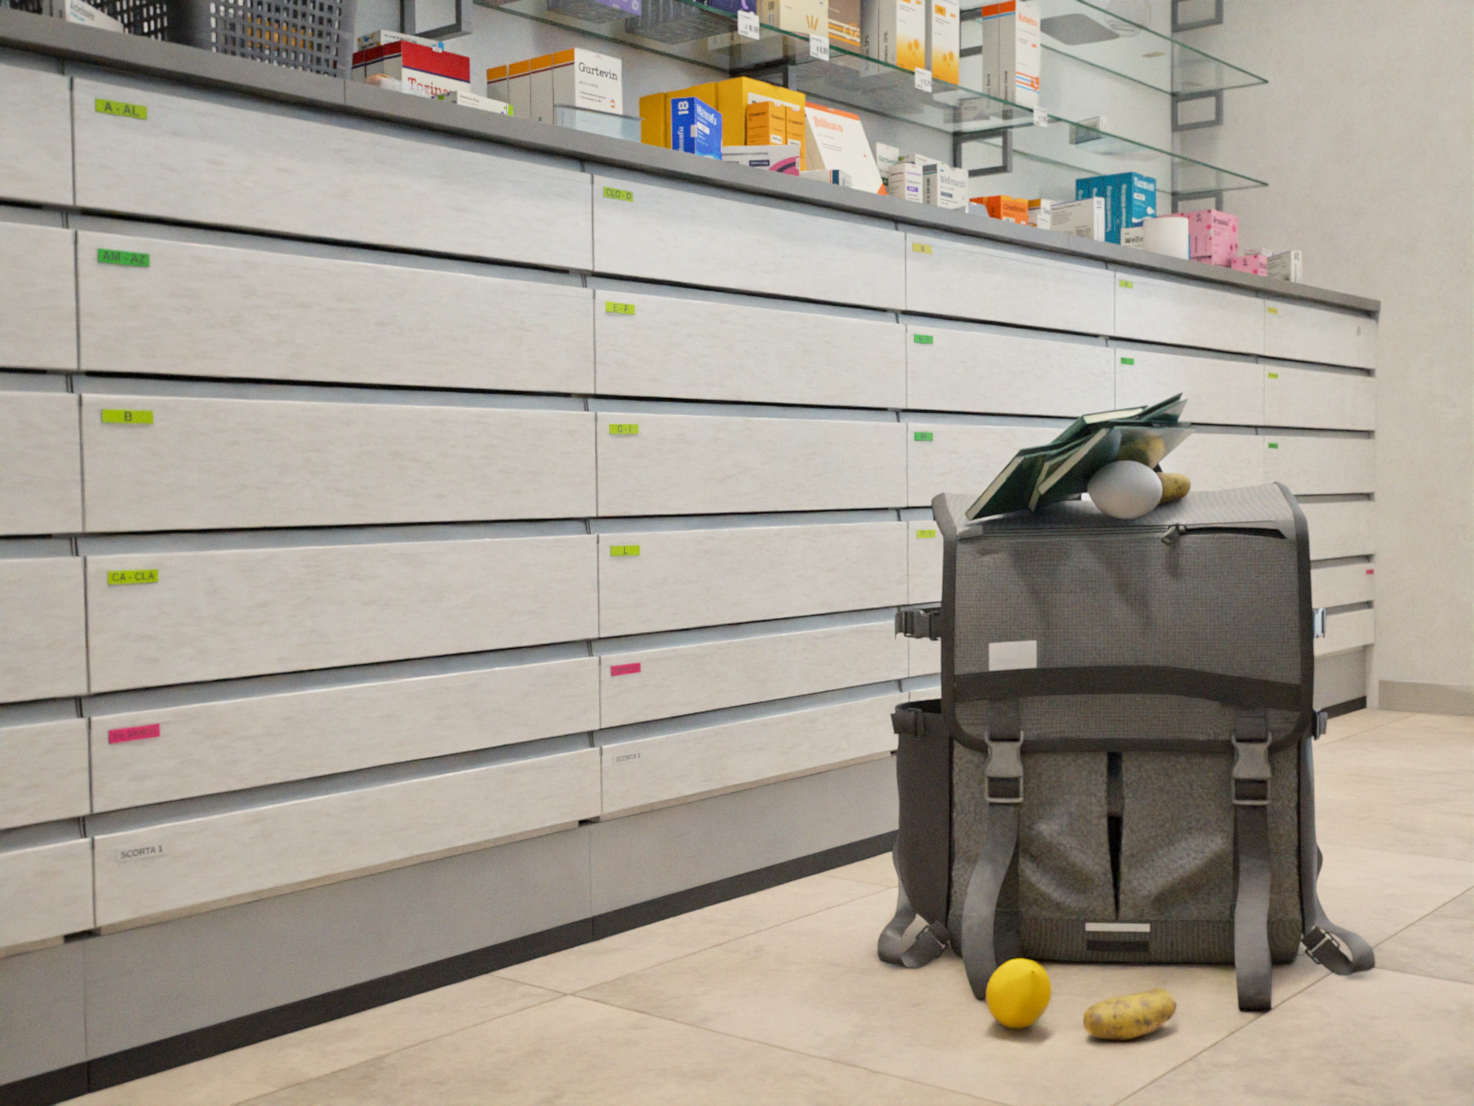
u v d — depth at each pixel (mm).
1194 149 4187
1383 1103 1468
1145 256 3012
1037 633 1863
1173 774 1864
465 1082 1547
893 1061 1590
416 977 1812
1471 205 3786
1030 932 1899
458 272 1835
